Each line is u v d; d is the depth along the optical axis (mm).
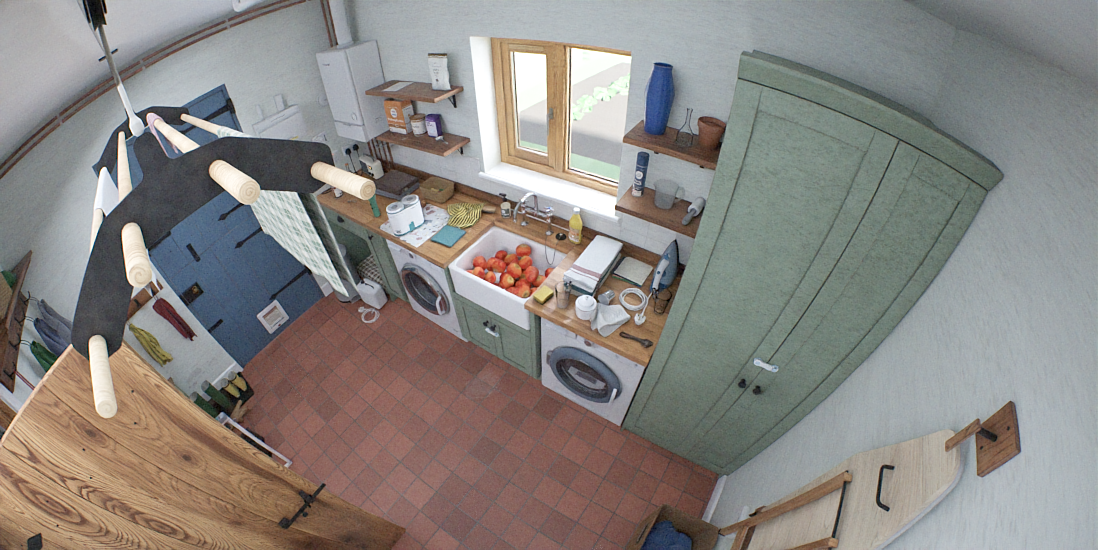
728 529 1168
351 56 2024
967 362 418
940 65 633
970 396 374
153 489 529
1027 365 233
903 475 440
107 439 423
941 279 606
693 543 1561
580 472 2073
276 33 1885
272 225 806
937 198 551
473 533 1829
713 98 1304
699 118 1313
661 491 1939
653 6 1194
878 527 429
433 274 2387
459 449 2208
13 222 759
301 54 2119
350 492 1982
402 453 2186
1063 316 162
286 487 949
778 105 714
